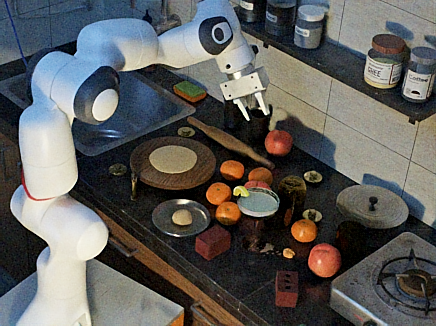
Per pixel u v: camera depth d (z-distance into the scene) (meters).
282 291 2.044
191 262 2.183
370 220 2.261
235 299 2.088
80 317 2.015
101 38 1.719
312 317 2.051
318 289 2.132
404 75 2.252
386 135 2.373
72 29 3.104
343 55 2.337
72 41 3.124
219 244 2.194
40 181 1.767
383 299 1.985
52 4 2.990
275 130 2.585
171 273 2.313
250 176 2.451
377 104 2.356
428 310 1.942
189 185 2.402
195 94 2.818
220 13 2.024
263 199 2.200
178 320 2.172
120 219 2.361
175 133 2.669
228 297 2.107
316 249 2.152
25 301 2.158
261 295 2.101
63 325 1.988
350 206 2.304
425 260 2.090
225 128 2.712
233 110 2.668
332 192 2.469
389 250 2.131
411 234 2.188
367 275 2.050
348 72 2.259
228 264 2.186
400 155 2.362
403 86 2.153
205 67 2.847
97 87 1.673
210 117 2.760
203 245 2.183
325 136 2.550
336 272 2.153
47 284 1.953
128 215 2.323
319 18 2.309
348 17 2.320
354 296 1.987
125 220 2.343
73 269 1.923
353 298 1.981
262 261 2.204
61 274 1.925
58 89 1.700
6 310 2.129
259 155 2.545
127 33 1.757
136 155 2.494
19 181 2.716
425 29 2.153
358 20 2.299
